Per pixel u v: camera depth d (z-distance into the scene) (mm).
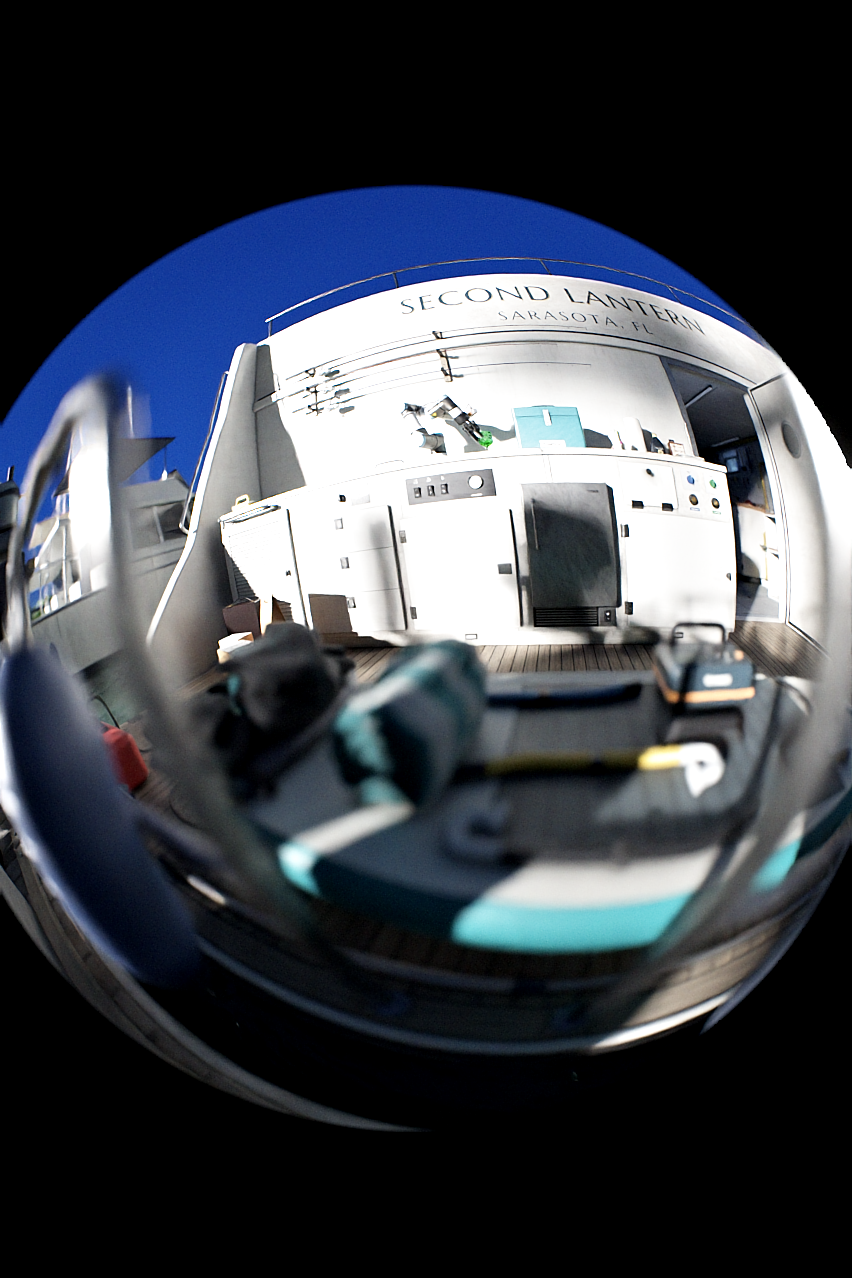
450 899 334
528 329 1476
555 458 1373
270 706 605
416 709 433
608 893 283
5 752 99
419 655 548
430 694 458
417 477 1604
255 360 2070
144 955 152
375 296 1627
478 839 411
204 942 444
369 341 1820
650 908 245
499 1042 252
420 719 425
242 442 2218
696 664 523
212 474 2017
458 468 1534
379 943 492
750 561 2576
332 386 1948
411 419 1709
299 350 1970
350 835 444
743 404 1205
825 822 138
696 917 99
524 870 350
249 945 464
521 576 1622
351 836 442
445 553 1680
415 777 433
